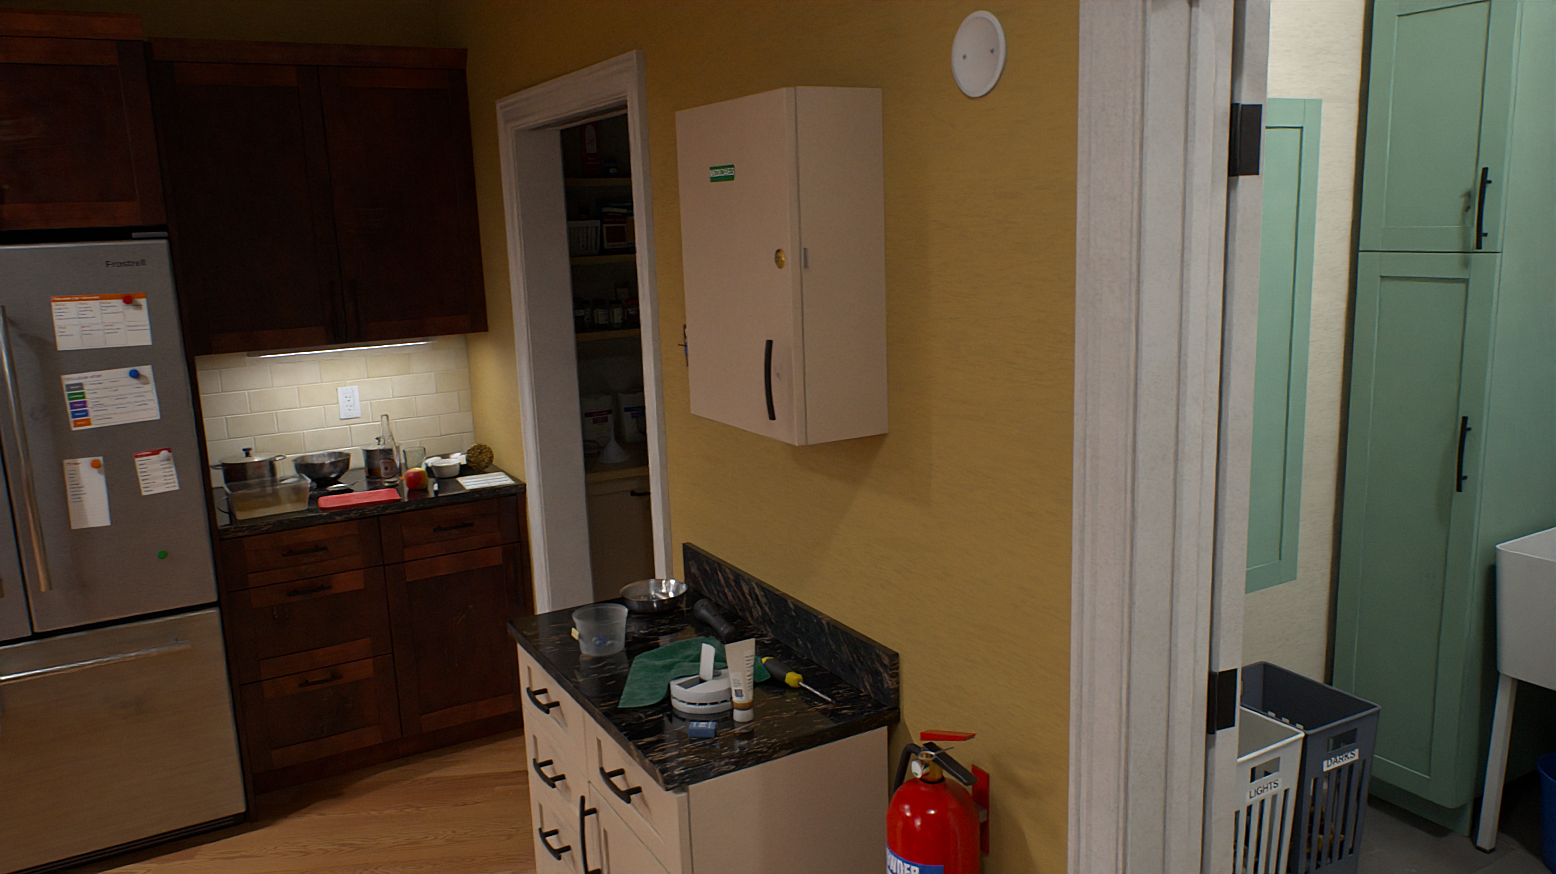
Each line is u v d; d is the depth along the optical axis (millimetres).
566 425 3694
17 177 2942
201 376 3862
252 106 3534
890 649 2002
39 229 3086
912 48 1741
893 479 1934
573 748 2263
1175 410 1466
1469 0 2800
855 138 1809
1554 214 2918
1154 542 1484
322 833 3419
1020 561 1674
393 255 3807
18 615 3041
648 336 2727
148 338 3093
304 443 4058
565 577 3772
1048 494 1604
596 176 4285
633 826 2008
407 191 3798
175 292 3113
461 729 3972
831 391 1859
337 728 3673
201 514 3224
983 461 1719
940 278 1753
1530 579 2875
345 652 3641
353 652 3654
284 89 3571
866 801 2000
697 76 2371
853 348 1867
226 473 3760
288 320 3677
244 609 3472
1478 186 2837
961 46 1638
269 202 3598
